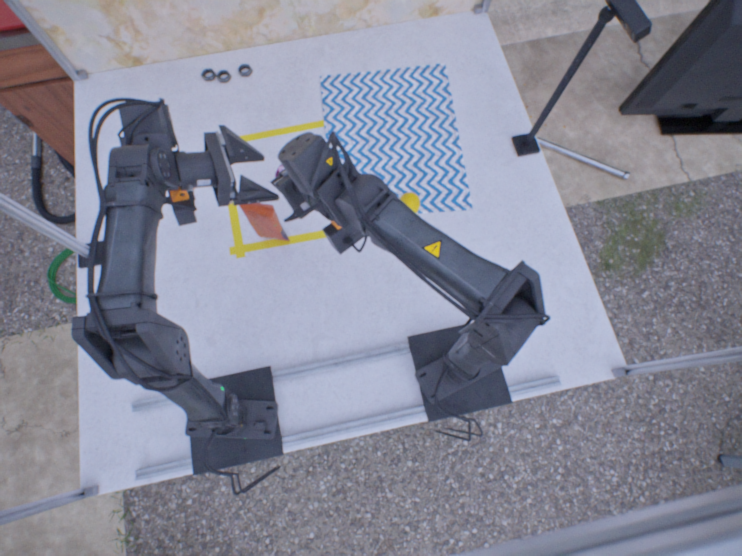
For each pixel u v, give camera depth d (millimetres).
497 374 890
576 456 1629
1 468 1617
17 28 1093
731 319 1789
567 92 2138
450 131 1096
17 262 1867
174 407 896
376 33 1199
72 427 1661
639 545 70
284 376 895
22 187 1978
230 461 840
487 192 1048
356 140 1088
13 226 1918
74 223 1923
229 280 980
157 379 551
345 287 975
